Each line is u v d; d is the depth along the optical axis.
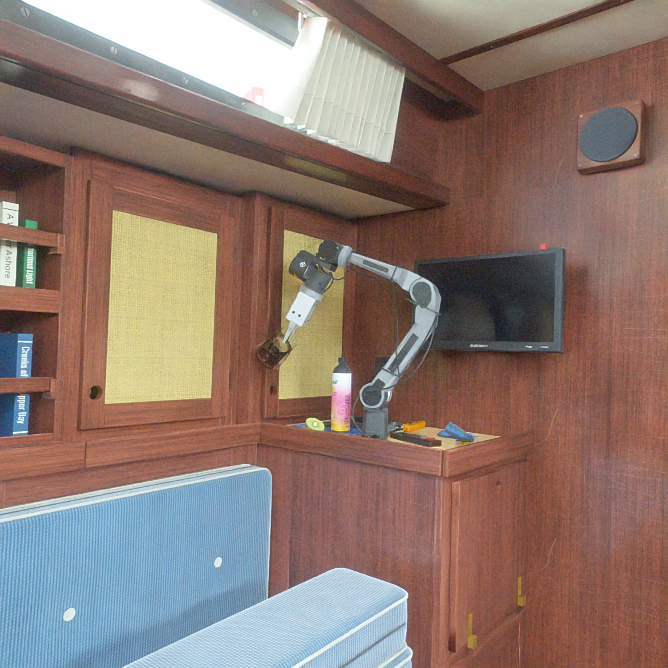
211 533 1.359
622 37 1.431
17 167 1.468
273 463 1.539
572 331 1.532
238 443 1.503
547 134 1.599
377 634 1.087
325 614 1.060
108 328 1.328
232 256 1.604
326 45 1.304
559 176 1.572
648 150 1.438
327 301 1.863
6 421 1.257
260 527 1.483
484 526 1.329
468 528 1.265
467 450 1.262
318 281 1.478
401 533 1.274
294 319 1.480
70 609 1.103
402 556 1.270
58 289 1.260
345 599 1.124
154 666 0.877
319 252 1.475
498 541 1.391
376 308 1.942
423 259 1.833
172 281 1.461
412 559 1.254
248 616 1.043
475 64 1.571
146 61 1.114
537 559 1.566
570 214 1.549
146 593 1.225
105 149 1.309
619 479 1.446
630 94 1.471
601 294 1.490
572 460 1.518
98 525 1.141
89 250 1.284
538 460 1.574
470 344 1.595
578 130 1.498
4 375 1.275
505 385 1.642
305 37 1.299
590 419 1.494
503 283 1.542
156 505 1.243
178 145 1.269
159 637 1.253
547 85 1.606
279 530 1.513
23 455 1.092
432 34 1.432
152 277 1.416
